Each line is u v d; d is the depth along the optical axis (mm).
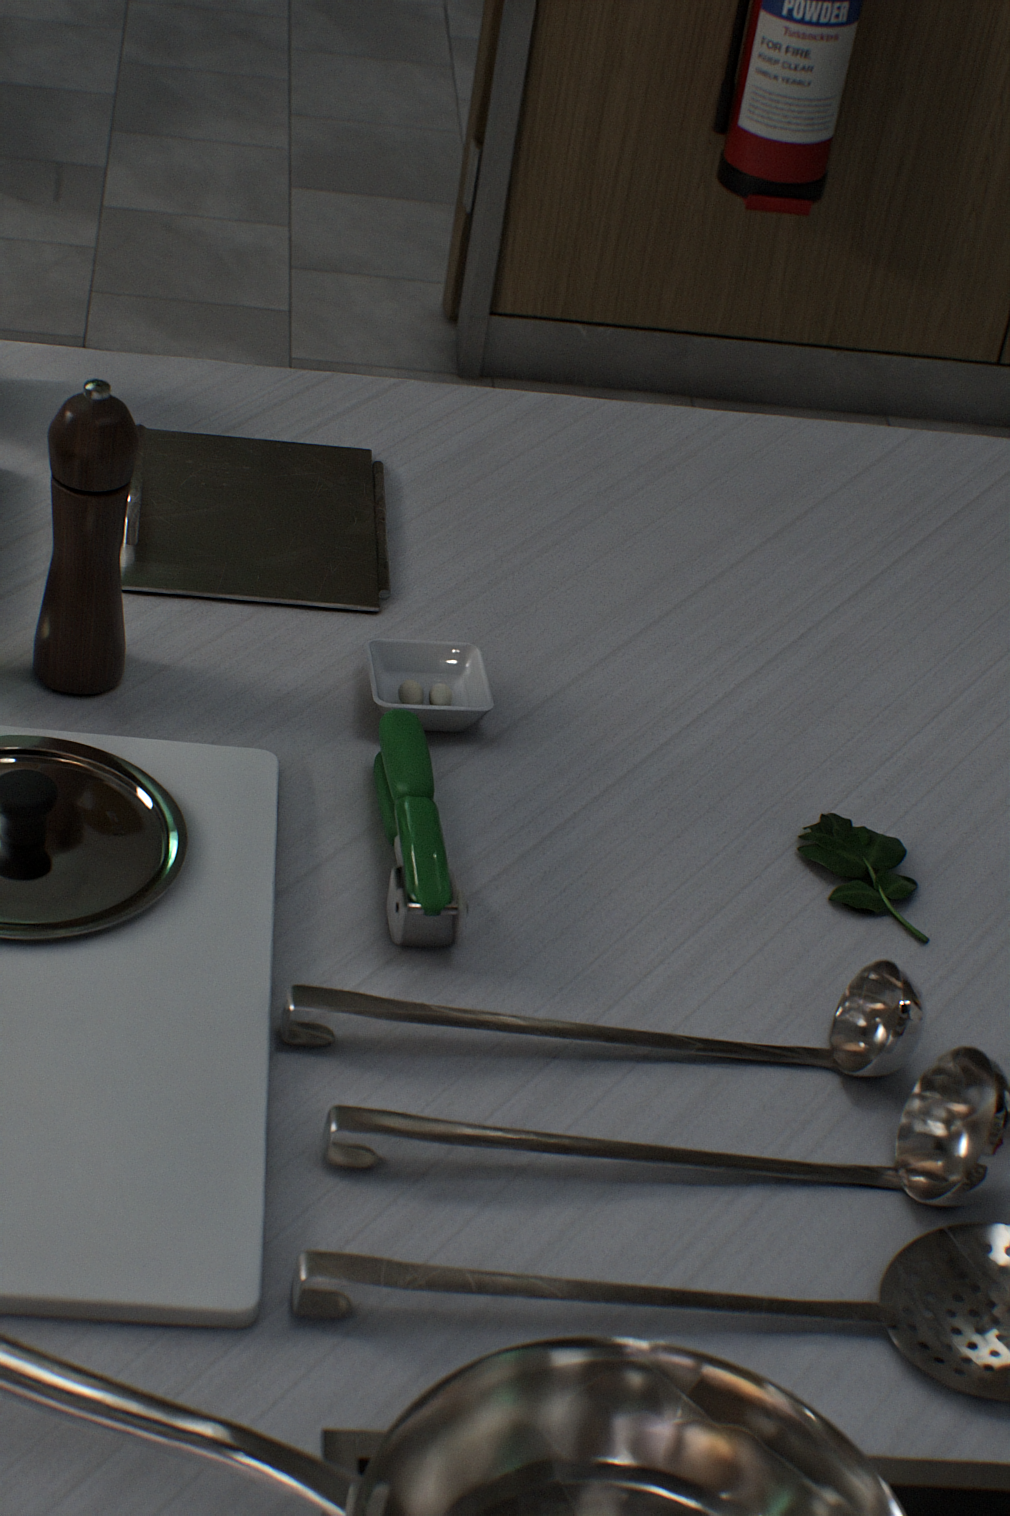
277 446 1989
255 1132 1403
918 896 1665
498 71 3944
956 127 3972
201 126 4760
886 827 1719
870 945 1620
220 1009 1475
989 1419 1330
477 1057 1492
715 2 3849
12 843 1555
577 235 4032
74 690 1709
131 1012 1464
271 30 5162
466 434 2055
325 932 1561
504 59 3883
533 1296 1329
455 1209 1396
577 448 2061
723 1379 1248
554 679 1803
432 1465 1223
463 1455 1235
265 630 1804
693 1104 1485
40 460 1940
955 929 1643
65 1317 1303
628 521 1983
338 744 1711
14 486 1907
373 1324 1326
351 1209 1386
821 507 2039
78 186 4497
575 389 4158
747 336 4138
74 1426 1251
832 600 1933
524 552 1929
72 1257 1317
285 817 1643
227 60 5015
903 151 3988
